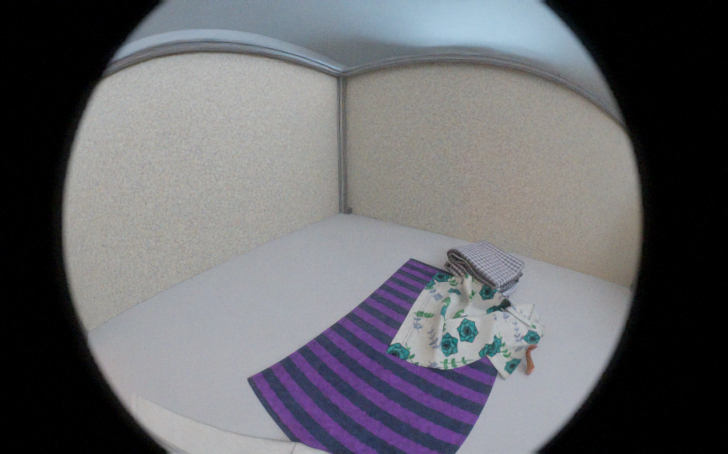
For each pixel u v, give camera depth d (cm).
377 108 62.8
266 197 55.2
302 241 60.2
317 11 82.3
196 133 31.4
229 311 29.7
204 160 35.8
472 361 19.0
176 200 31.5
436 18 78.1
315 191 72.6
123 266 17.9
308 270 45.3
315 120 63.1
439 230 64.0
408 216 70.3
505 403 9.9
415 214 68.2
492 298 27.2
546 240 37.8
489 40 79.1
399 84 54.0
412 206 68.0
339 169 79.9
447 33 97.3
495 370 16.0
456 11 58.0
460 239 59.6
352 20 100.5
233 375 17.3
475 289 31.4
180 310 25.8
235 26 71.3
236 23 67.5
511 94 32.1
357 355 23.5
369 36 130.4
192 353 17.9
